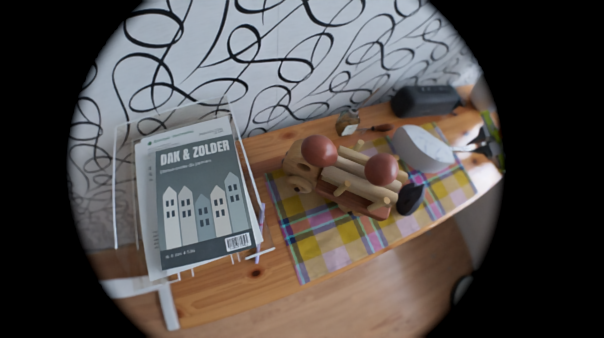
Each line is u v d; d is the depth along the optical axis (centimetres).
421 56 55.0
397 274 129.8
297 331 113.1
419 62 57.6
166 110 38.5
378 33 42.6
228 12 29.0
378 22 39.6
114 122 38.8
